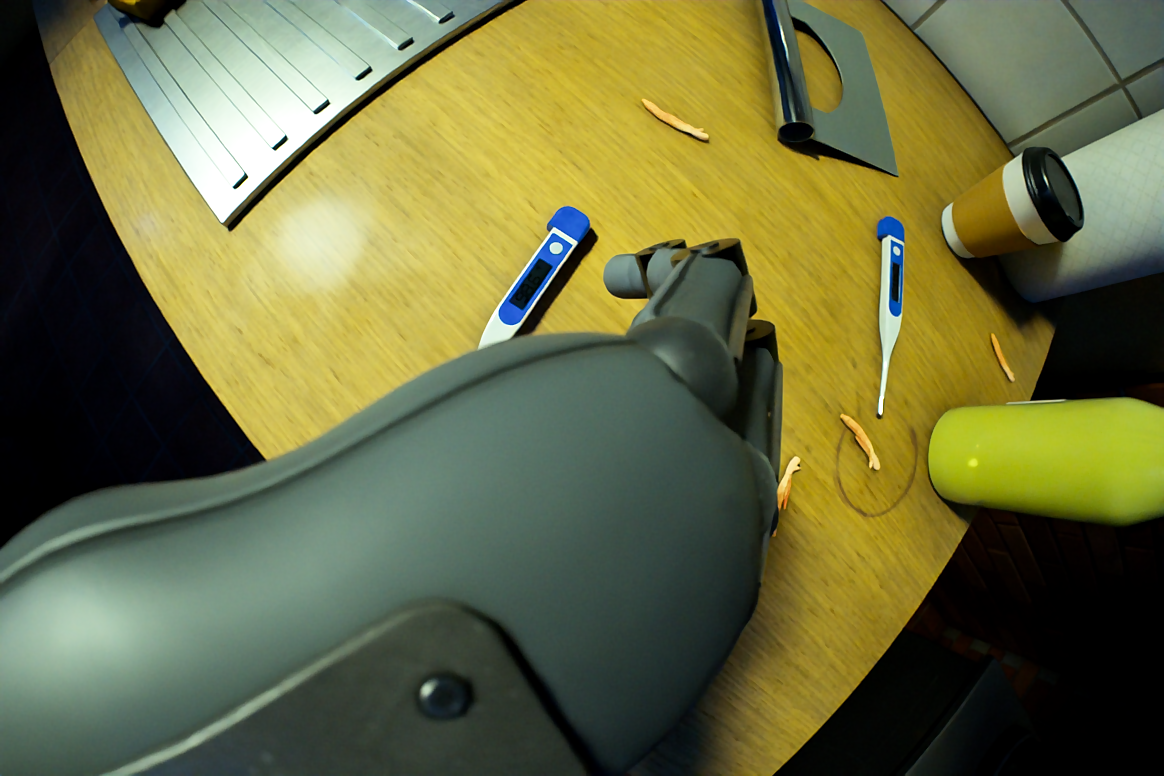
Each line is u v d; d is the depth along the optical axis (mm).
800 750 665
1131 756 385
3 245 892
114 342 981
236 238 225
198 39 213
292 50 227
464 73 249
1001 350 293
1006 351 294
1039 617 742
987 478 218
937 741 462
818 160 277
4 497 768
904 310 278
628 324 251
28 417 900
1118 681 530
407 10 239
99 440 955
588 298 249
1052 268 252
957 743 468
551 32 258
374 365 233
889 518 267
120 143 213
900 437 271
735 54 275
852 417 267
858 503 264
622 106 260
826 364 266
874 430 269
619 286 109
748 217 266
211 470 1013
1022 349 298
